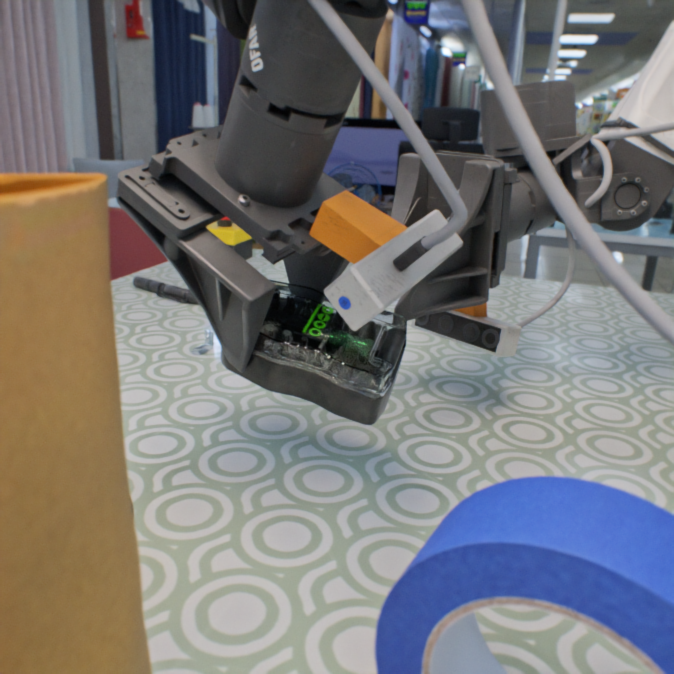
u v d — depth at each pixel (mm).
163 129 3248
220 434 467
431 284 439
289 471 423
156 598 308
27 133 2346
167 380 557
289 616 300
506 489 212
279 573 328
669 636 161
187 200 340
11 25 2200
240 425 482
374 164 4803
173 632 288
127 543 174
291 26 268
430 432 484
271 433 472
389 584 324
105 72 2794
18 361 127
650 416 527
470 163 427
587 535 177
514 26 6910
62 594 144
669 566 171
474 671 231
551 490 202
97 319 159
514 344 501
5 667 128
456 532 198
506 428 496
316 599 311
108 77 2797
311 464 432
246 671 269
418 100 10533
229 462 430
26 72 2285
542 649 287
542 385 581
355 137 4773
